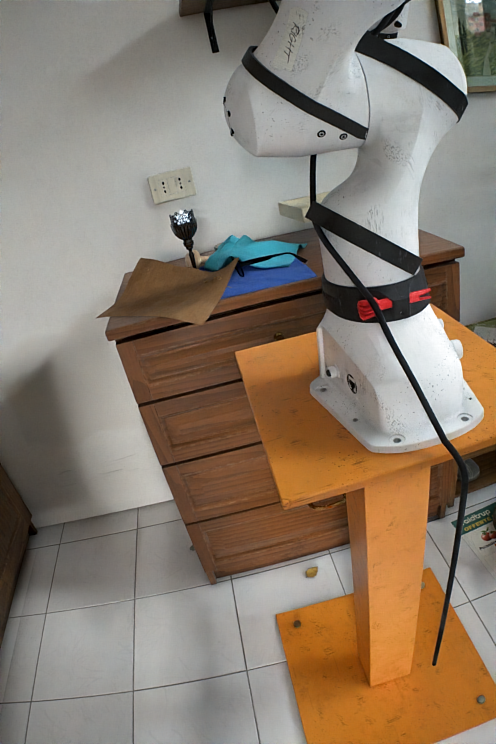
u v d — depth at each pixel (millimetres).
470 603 1040
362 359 469
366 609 763
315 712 883
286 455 478
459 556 1175
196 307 871
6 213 1137
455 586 1096
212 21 955
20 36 938
